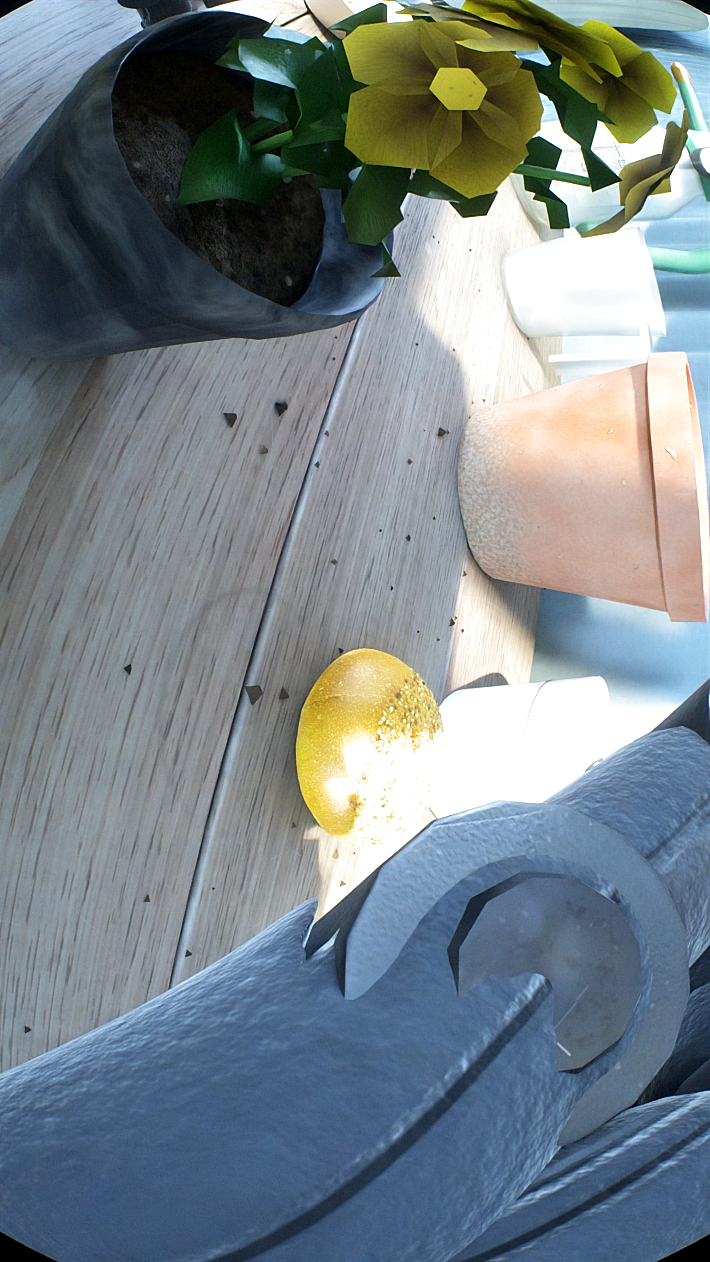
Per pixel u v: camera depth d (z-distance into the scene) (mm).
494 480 331
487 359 391
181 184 82
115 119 85
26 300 105
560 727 280
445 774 310
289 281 133
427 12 61
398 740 227
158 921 177
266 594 221
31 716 145
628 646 451
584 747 350
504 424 334
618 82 76
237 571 208
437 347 329
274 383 220
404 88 62
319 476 244
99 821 162
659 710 413
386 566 286
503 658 410
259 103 87
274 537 223
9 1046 124
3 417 134
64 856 151
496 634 399
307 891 240
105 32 120
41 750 147
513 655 426
